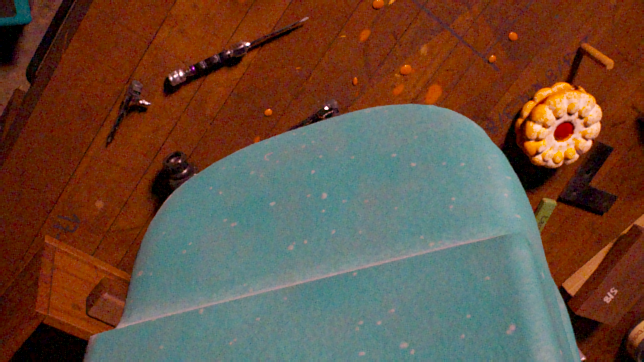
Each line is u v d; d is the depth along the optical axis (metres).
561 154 0.569
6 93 1.346
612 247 0.683
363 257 0.055
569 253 0.682
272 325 0.053
